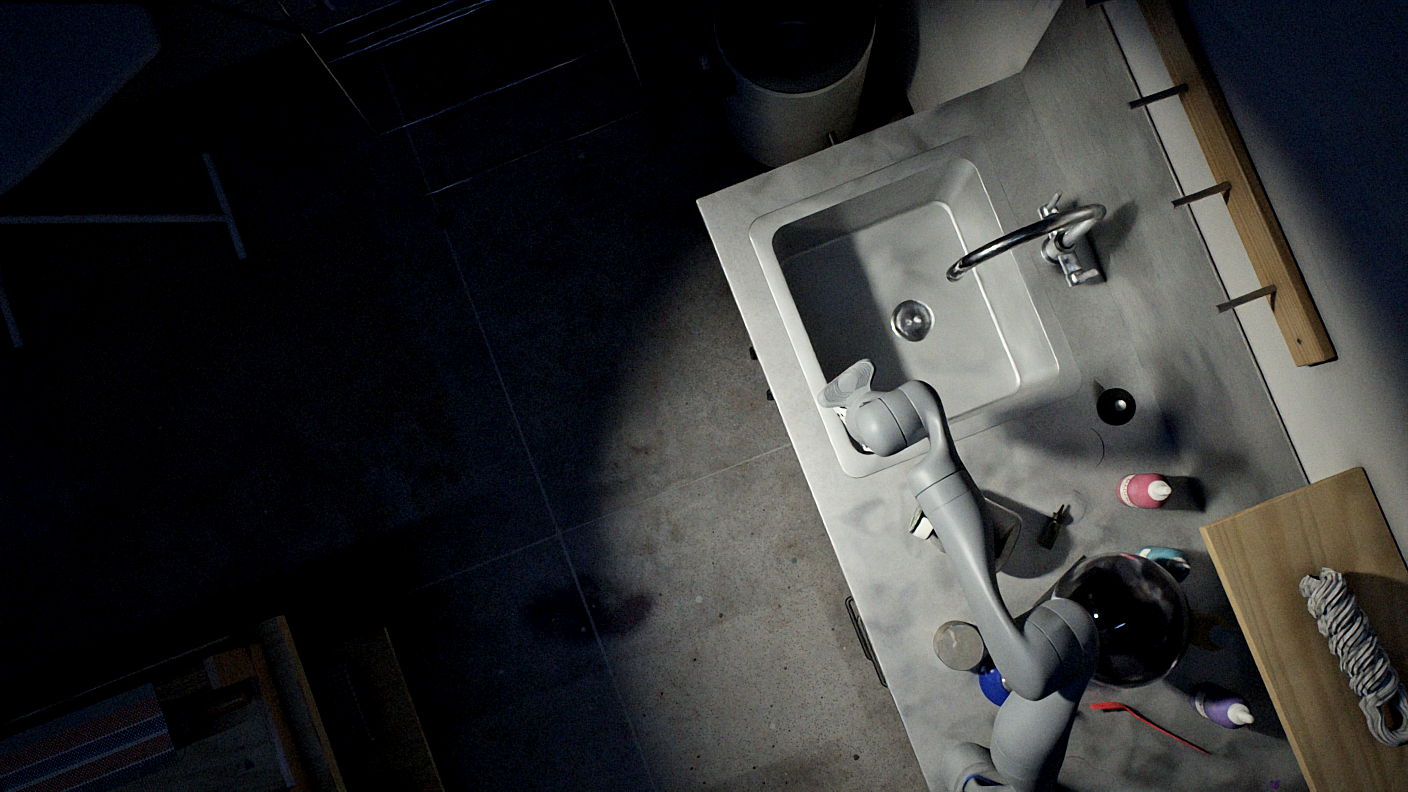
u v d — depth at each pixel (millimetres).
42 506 2872
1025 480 1885
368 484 2841
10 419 2891
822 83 2240
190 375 2879
